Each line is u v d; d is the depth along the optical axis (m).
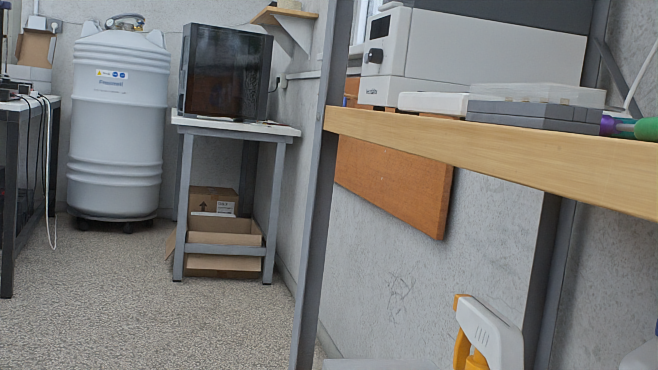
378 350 1.693
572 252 0.930
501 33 0.690
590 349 0.875
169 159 4.071
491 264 1.153
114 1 3.835
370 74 0.732
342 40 0.805
